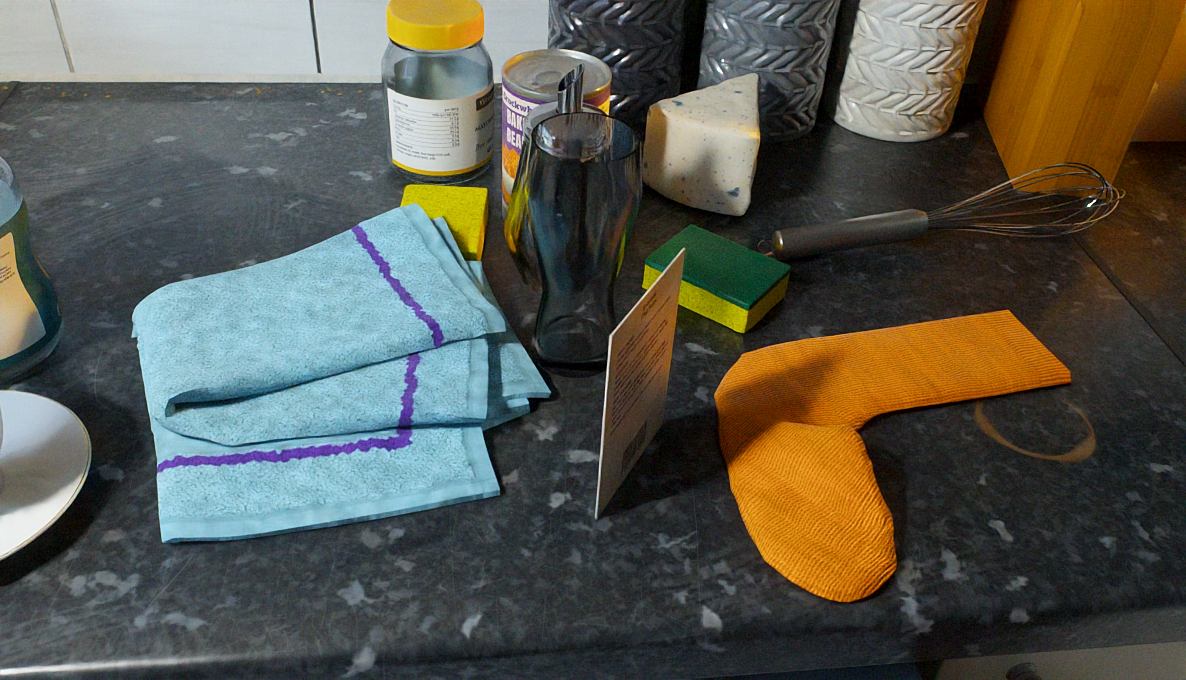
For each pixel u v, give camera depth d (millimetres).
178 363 538
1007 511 542
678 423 580
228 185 752
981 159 854
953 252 739
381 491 520
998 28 897
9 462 518
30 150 774
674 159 747
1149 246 761
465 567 492
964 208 789
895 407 593
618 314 657
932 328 651
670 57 809
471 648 461
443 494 521
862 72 847
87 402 565
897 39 817
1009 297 698
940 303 688
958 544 522
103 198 728
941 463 567
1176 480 568
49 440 527
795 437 540
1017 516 540
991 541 525
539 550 503
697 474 550
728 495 539
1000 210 790
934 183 817
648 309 482
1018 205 798
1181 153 885
